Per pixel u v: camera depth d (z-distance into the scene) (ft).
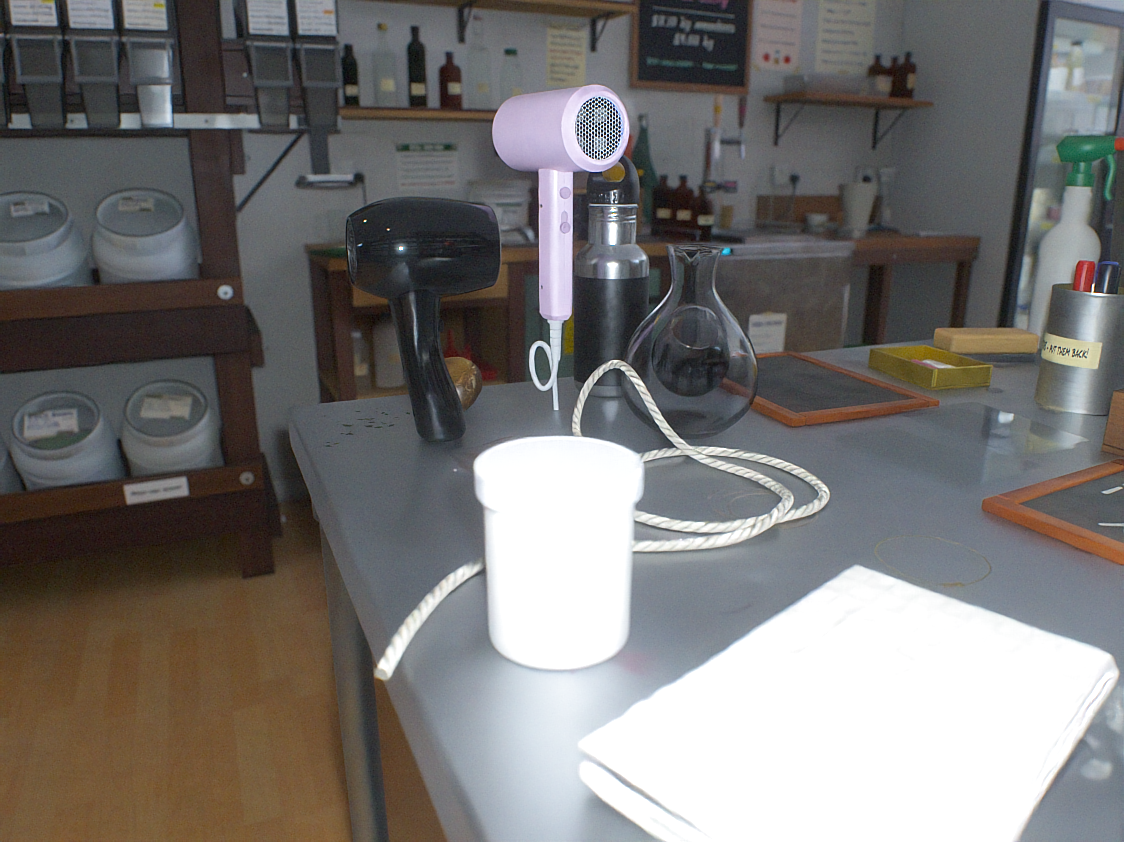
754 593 1.370
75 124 6.011
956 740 0.922
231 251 6.734
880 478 1.886
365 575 1.427
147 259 6.402
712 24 9.880
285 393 9.027
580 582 1.117
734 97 10.344
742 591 1.377
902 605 1.218
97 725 5.487
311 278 8.608
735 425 2.277
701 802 0.833
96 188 7.737
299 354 8.977
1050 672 1.044
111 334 6.466
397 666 1.184
